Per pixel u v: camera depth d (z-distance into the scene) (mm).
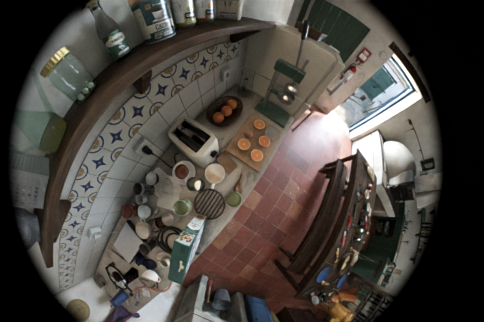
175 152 665
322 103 1845
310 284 502
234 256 1237
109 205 410
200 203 576
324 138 1772
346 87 1133
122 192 481
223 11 188
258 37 397
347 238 611
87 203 263
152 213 561
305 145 1703
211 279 1114
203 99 653
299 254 863
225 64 550
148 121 416
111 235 483
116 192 434
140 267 442
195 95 568
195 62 389
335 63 267
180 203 564
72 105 102
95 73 120
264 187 1505
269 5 271
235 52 517
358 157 863
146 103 348
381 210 852
